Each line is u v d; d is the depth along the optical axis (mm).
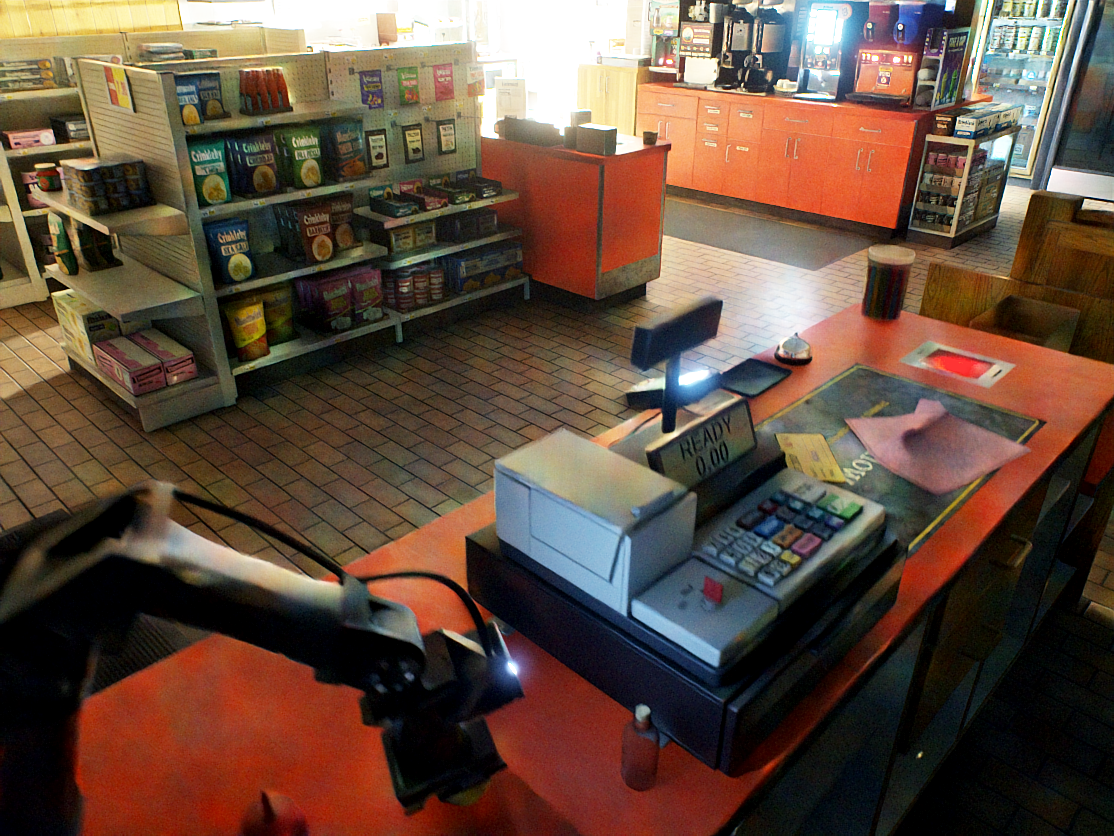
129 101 3384
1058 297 2330
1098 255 2912
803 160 6255
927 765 1908
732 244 5953
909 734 1486
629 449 1216
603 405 3757
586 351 4291
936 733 1988
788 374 1827
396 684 692
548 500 1002
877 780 1556
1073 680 2298
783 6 6354
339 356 4162
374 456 3363
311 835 869
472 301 4673
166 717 1006
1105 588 2640
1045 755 2079
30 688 607
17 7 6613
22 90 4667
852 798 1615
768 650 956
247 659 1091
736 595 967
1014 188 7498
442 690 709
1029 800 1966
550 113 10957
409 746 742
